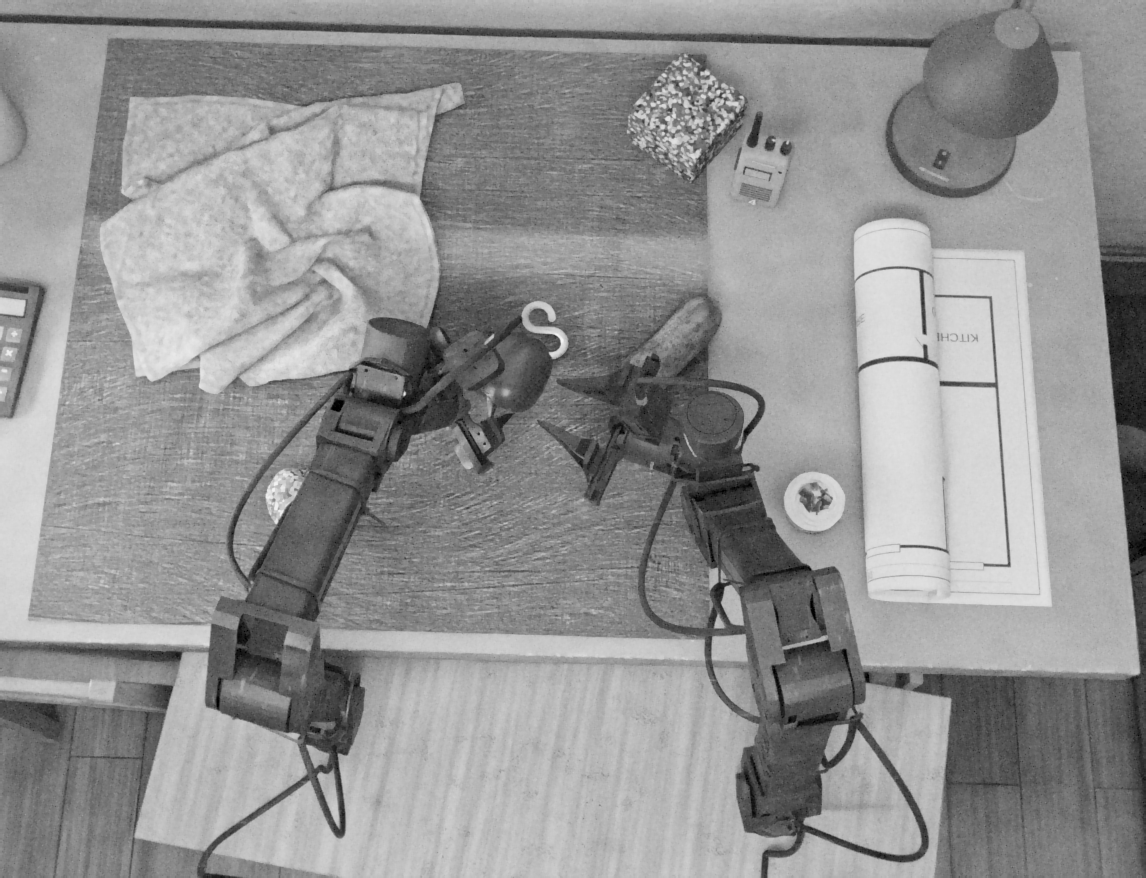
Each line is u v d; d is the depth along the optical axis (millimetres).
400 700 1571
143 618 1543
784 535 1576
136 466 1594
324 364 1609
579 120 1726
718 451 1395
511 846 1525
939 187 1683
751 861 1521
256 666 1189
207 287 1633
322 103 1700
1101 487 1594
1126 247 2358
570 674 1580
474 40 1763
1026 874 2204
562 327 1645
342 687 1421
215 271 1657
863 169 1712
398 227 1669
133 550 1565
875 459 1542
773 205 1685
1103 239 2333
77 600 1548
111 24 1838
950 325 1651
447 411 1430
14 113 1681
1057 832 2223
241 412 1613
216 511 1579
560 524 1575
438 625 1541
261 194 1660
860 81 1748
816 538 1575
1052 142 1723
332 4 1783
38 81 1744
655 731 1562
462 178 1702
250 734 1559
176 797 1539
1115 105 1951
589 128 1723
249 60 1750
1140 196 2192
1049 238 1685
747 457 1603
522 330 1644
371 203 1661
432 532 1572
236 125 1718
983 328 1650
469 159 1710
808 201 1699
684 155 1650
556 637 1542
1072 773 2250
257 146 1654
